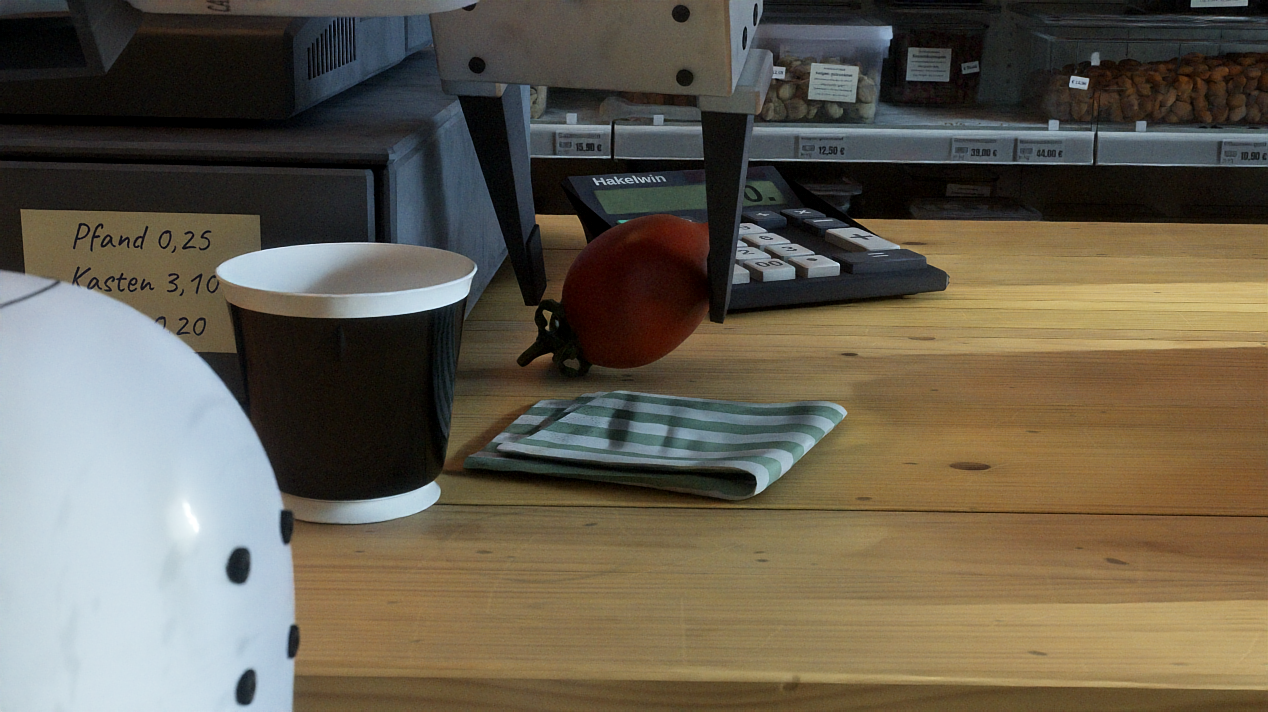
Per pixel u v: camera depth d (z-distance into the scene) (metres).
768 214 0.991
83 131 0.654
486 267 0.865
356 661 0.472
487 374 0.752
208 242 0.632
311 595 0.515
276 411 0.563
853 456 0.649
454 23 0.637
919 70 2.759
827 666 0.473
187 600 0.206
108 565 0.199
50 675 0.195
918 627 0.498
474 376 0.749
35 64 0.377
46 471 0.198
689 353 0.791
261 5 0.367
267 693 0.222
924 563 0.546
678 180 1.026
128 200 0.631
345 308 0.543
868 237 0.943
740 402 0.700
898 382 0.748
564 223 1.095
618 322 0.723
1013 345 0.813
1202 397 0.732
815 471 0.632
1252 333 0.841
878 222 1.113
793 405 0.688
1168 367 0.778
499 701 0.472
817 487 0.615
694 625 0.498
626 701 0.471
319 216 0.628
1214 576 0.539
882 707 0.471
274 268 0.605
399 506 0.581
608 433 0.656
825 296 0.875
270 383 0.560
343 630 0.491
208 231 0.631
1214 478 0.630
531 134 2.480
